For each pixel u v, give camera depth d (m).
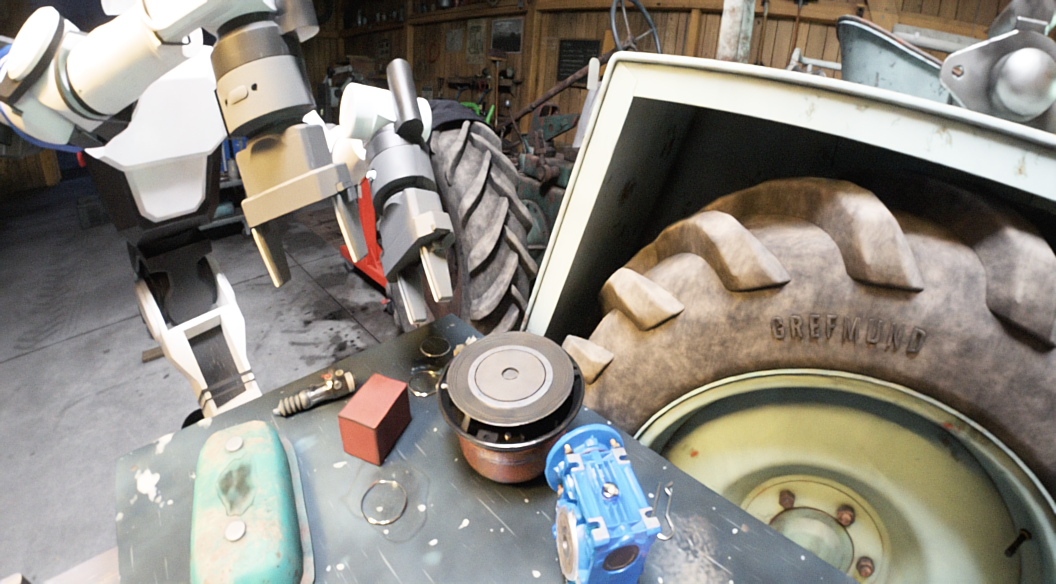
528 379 0.408
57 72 0.269
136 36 0.274
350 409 0.412
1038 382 0.251
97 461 1.157
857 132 0.325
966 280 0.290
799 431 0.528
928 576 0.416
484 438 0.368
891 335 0.349
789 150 0.706
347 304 2.414
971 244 0.293
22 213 3.502
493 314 1.327
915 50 0.607
